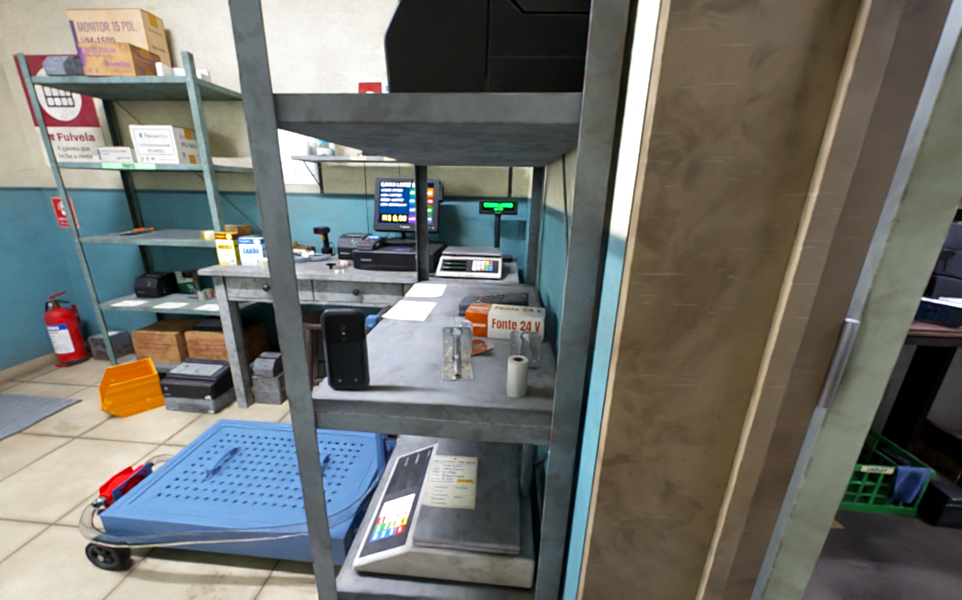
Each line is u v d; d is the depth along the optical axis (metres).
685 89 0.300
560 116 0.387
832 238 0.313
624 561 0.451
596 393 0.440
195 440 1.544
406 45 0.433
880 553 1.313
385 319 0.894
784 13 0.280
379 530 0.746
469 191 2.226
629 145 0.359
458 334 0.663
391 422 0.519
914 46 0.279
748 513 0.415
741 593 0.450
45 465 1.644
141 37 1.954
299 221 2.373
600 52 0.363
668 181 0.321
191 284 2.469
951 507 1.388
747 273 0.338
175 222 2.449
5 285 2.302
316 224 2.369
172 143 2.024
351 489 1.317
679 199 0.325
